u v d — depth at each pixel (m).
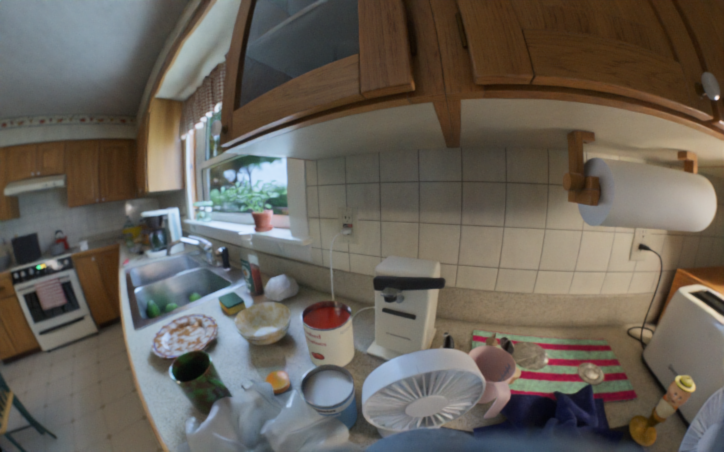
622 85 0.070
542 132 0.239
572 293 0.344
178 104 1.070
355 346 0.419
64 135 0.588
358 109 0.219
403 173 0.507
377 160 0.532
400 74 0.166
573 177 0.191
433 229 0.496
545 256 0.375
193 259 0.957
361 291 0.607
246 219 0.971
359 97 0.197
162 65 0.628
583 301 0.318
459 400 0.164
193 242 0.815
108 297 1.040
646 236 0.218
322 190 0.628
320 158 0.589
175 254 1.025
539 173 0.358
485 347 0.286
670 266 0.167
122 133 1.237
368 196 0.561
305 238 0.655
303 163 0.633
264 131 0.288
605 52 0.069
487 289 0.452
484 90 0.153
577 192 0.203
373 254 0.584
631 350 0.170
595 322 0.298
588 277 0.320
